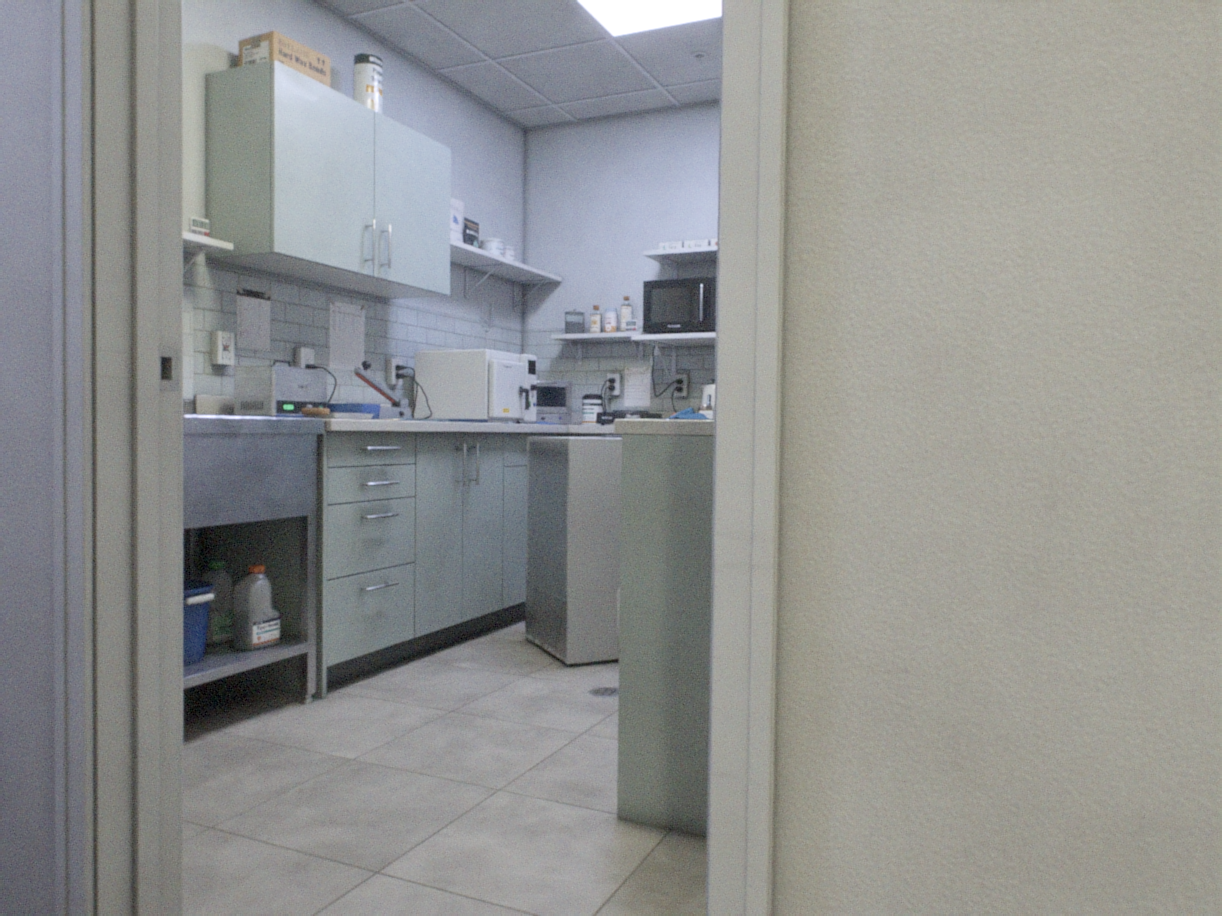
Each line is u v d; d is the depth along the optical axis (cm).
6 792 122.3
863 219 73.8
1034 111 68.4
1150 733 66.1
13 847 121.9
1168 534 65.4
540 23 378.5
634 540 201.2
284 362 322.4
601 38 392.1
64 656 114.3
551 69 426.5
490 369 394.8
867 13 73.4
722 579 78.0
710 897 79.1
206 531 310.4
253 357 335.4
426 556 339.8
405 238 364.5
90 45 111.7
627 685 202.7
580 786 222.4
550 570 348.8
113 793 116.5
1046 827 69.1
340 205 329.6
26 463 119.1
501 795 216.3
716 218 465.6
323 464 288.3
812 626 76.3
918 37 71.8
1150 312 65.5
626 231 486.7
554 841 192.4
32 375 118.2
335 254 327.9
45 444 117.4
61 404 113.3
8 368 120.2
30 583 119.2
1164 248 65.1
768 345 75.6
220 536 307.7
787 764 77.4
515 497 398.7
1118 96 66.1
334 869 178.9
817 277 75.5
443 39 395.3
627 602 202.2
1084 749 67.9
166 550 122.9
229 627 284.4
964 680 71.3
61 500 113.7
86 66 111.3
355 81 361.2
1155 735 66.0
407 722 269.1
